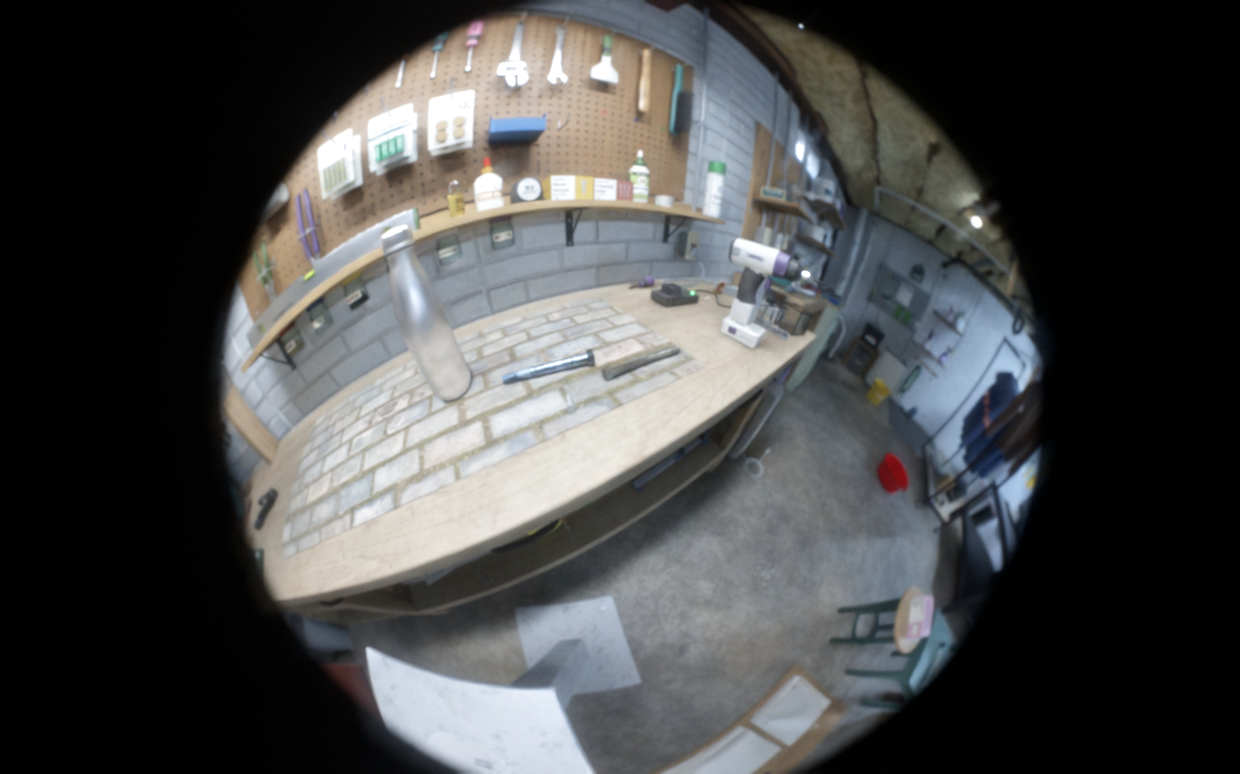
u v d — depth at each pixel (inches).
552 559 24.48
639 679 16.06
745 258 13.21
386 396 10.67
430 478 7.28
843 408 63.06
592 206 15.08
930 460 32.59
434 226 8.73
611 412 11.08
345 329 9.17
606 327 17.48
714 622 23.55
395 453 7.70
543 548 25.45
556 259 21.02
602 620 24.06
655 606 26.49
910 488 34.12
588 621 23.71
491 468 8.30
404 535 5.11
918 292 39.74
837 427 55.94
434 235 9.96
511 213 12.06
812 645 15.10
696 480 44.64
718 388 12.79
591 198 14.91
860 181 26.32
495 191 10.44
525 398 11.38
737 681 13.89
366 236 5.68
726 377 13.63
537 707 2.64
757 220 31.68
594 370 13.32
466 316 18.75
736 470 46.27
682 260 31.06
